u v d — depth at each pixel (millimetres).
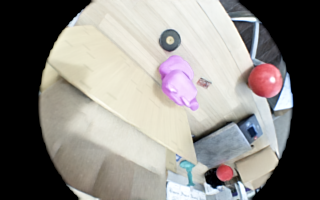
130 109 180
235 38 265
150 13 238
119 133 151
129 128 167
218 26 251
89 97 148
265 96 270
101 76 172
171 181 660
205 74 325
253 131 439
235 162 630
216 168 682
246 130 427
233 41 269
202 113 412
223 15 235
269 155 503
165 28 257
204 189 866
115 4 223
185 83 201
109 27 253
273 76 239
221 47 280
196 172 709
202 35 265
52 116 96
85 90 134
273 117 1533
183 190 683
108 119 149
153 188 139
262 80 254
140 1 222
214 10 230
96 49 201
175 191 631
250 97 369
